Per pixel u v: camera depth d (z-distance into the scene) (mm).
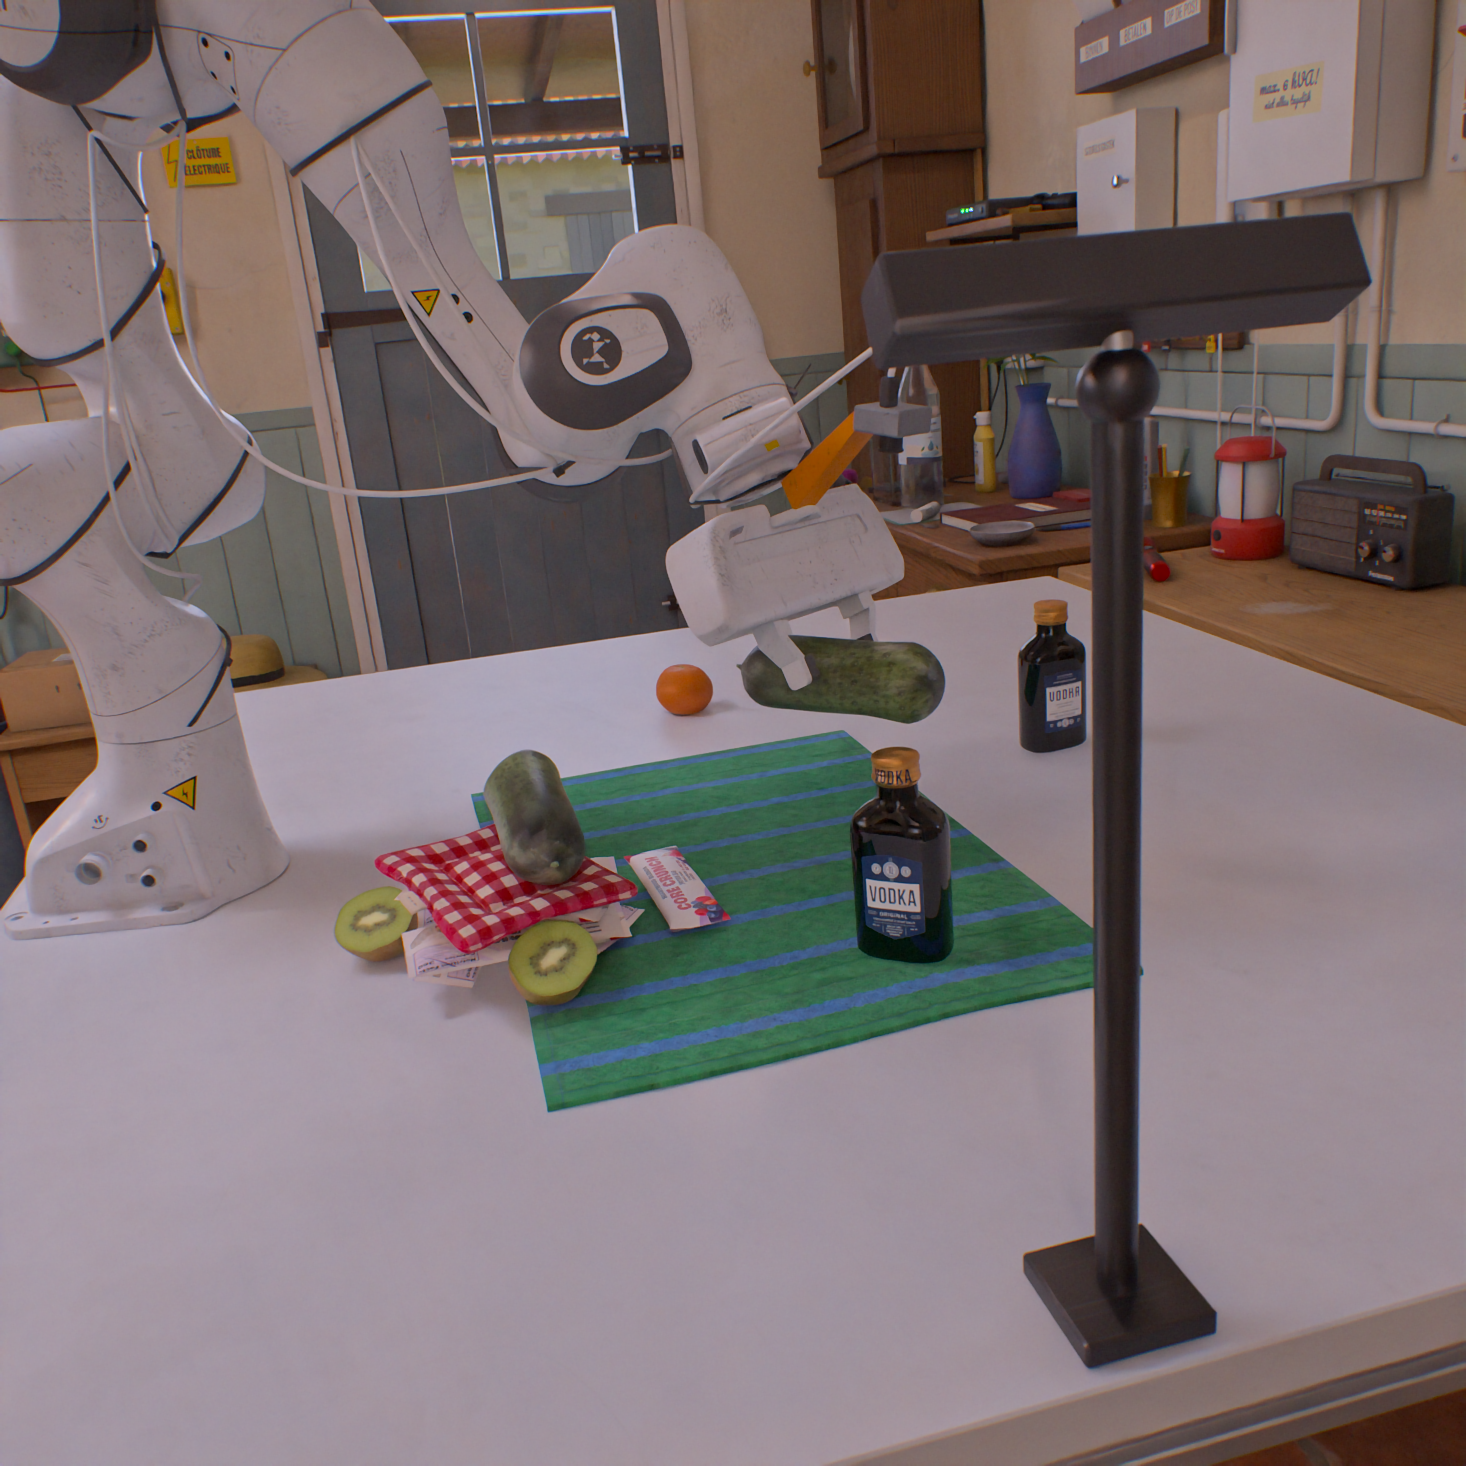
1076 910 913
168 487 996
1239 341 2113
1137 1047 515
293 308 3125
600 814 1166
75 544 944
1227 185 2008
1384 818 1015
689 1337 564
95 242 857
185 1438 536
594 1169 682
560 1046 794
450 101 6294
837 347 3455
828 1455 499
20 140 879
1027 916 902
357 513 3282
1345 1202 607
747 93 3226
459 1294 602
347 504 3270
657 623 3553
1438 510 1683
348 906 939
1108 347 435
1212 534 2017
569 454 826
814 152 3303
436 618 3410
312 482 902
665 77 3164
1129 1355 529
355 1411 541
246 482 1059
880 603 1894
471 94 6225
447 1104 753
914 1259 597
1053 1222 612
